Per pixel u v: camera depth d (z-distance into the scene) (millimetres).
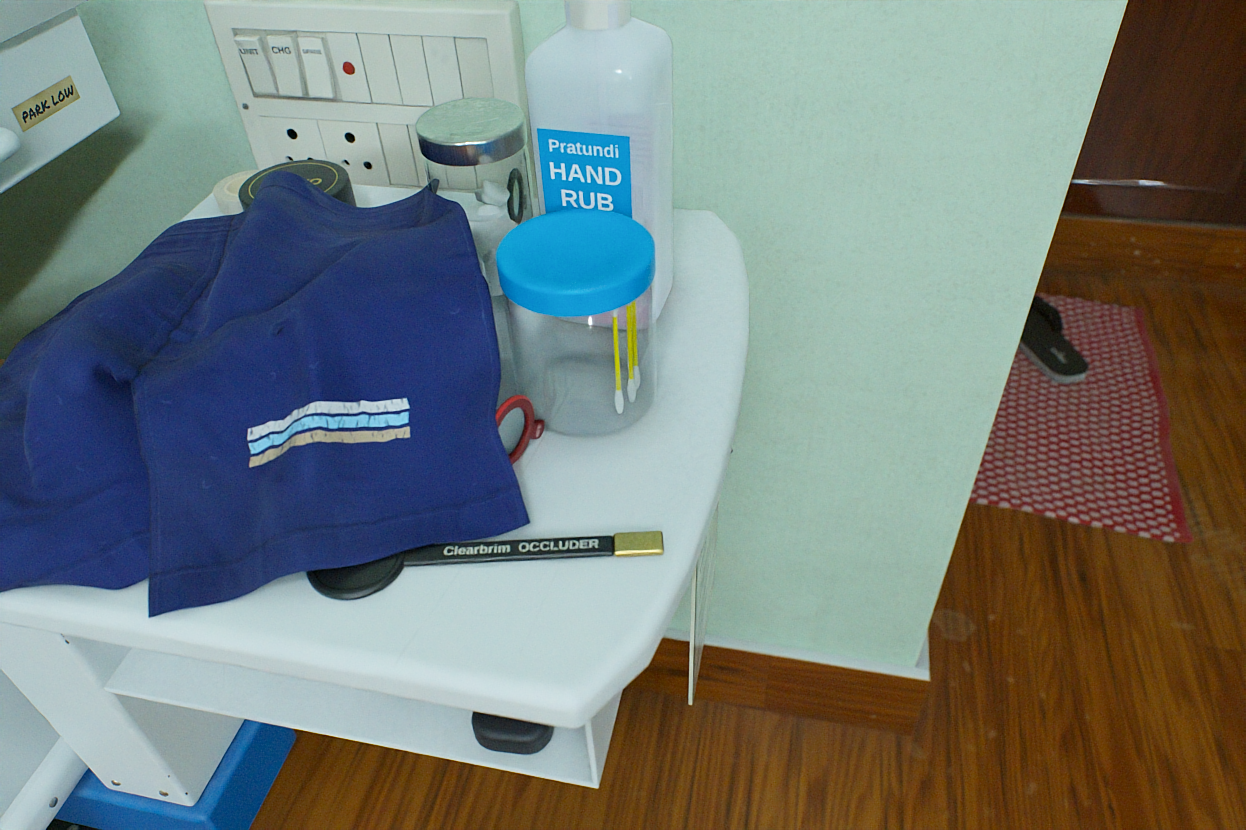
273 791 1061
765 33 596
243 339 417
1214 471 1391
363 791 1057
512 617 367
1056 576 1252
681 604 1032
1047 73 575
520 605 371
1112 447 1431
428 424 419
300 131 694
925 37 577
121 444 400
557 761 419
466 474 409
